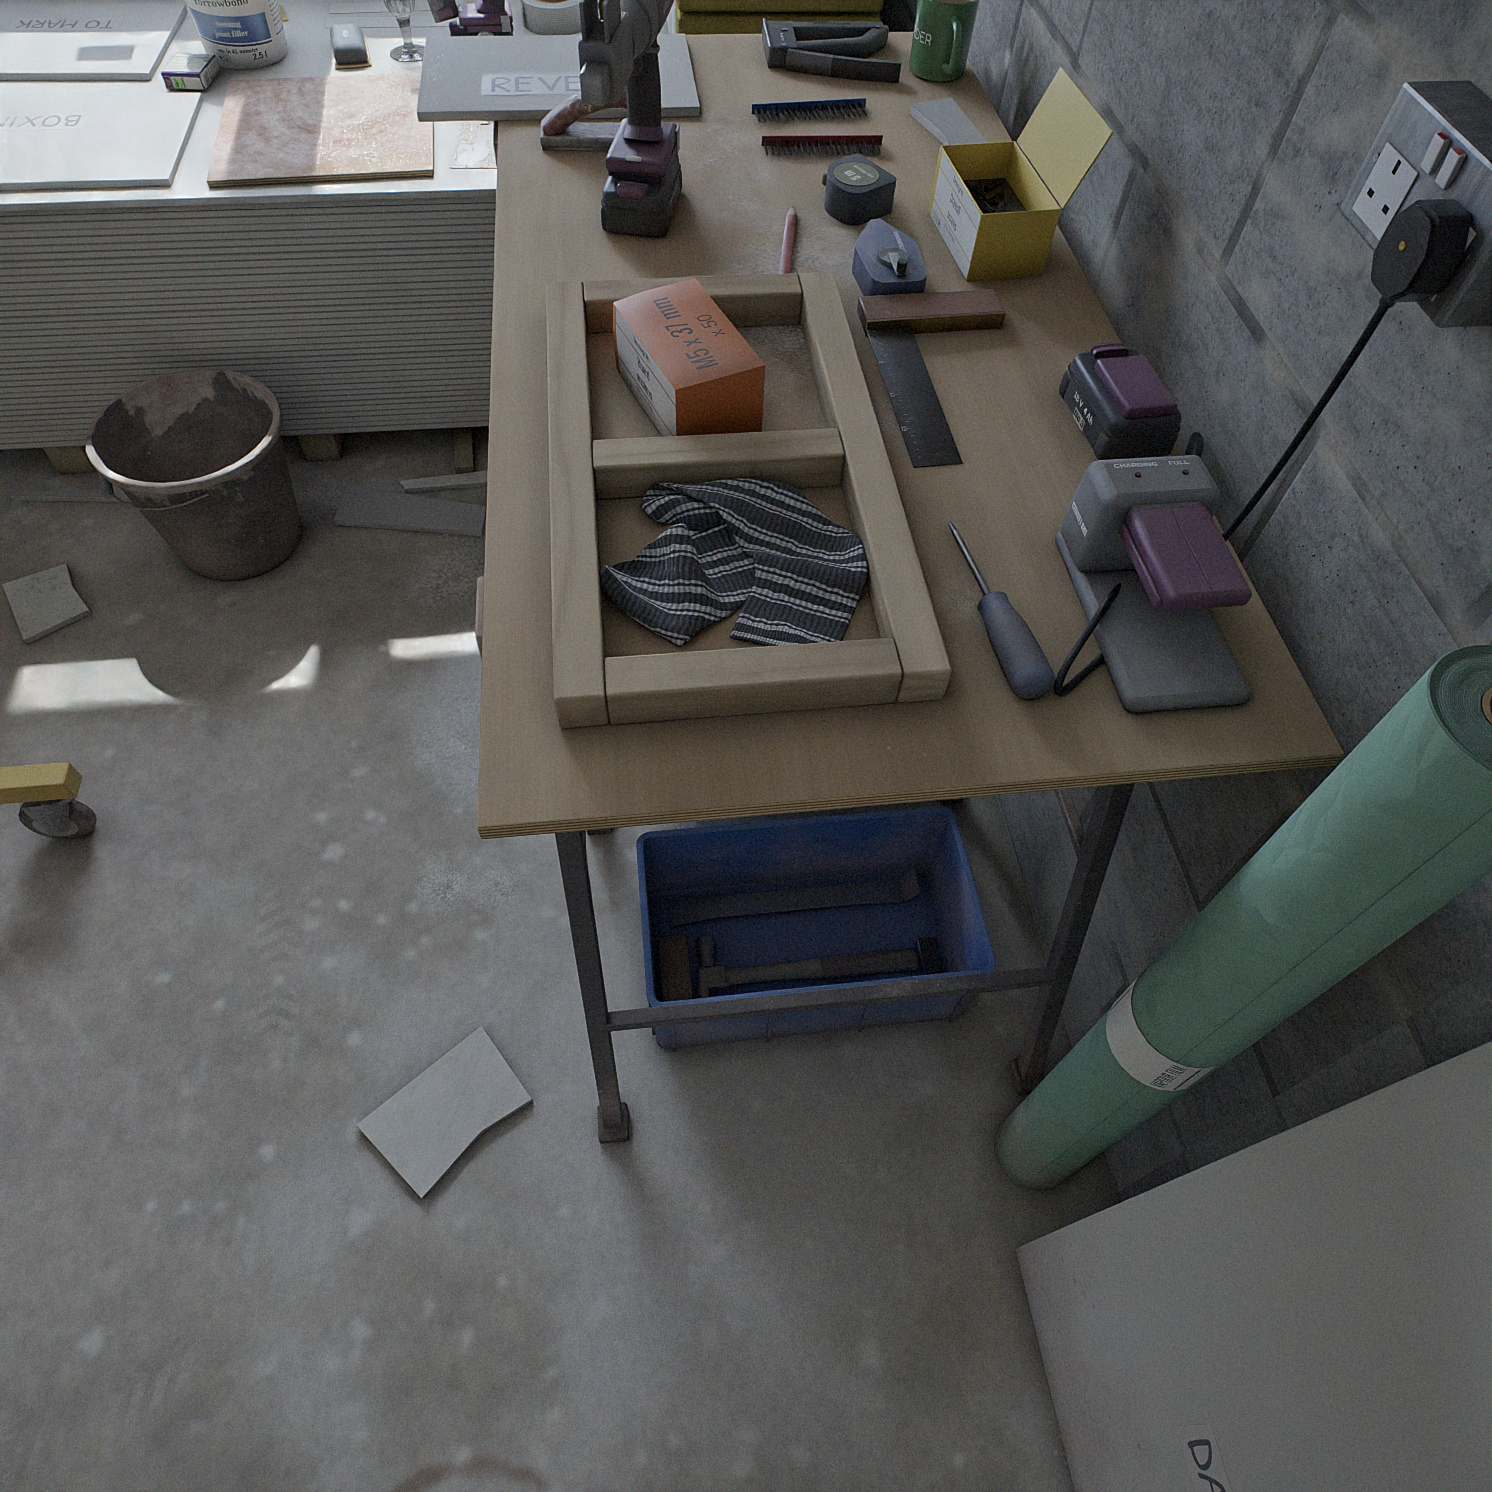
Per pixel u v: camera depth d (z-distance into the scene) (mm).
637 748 765
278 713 1745
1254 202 908
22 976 1469
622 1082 1413
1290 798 919
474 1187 1330
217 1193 1316
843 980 1502
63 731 1709
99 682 1769
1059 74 1107
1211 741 787
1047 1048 1370
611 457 892
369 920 1536
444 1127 1360
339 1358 1218
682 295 968
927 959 1514
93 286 1745
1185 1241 981
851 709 793
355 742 1717
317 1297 1253
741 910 1546
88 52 1885
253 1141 1353
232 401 1871
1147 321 1099
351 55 1899
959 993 1268
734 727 779
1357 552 812
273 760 1691
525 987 1485
